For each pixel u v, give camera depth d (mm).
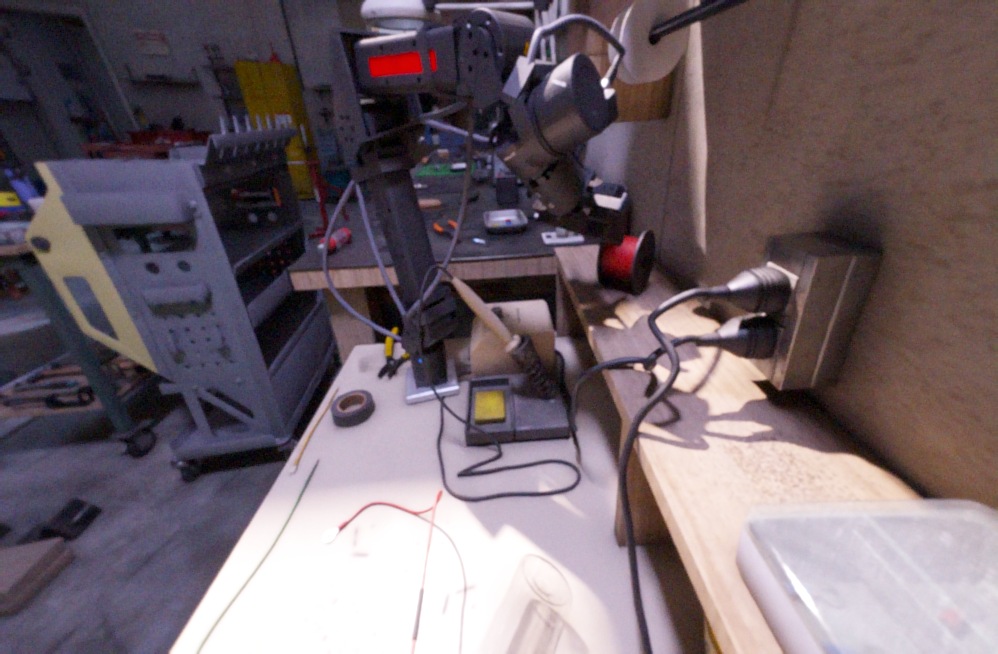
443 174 1839
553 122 357
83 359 1543
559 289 779
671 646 362
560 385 684
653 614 382
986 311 246
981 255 247
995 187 241
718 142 490
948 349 264
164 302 1337
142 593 1267
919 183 275
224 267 1314
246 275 1959
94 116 8704
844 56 325
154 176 1199
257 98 5883
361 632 382
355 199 6271
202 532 1417
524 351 562
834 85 333
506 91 368
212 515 1471
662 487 287
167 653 1129
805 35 361
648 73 489
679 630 372
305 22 5940
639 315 511
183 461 1543
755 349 338
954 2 260
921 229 275
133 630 1186
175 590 1263
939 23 266
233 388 1485
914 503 275
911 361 284
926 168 271
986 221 245
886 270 297
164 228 4406
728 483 288
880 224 299
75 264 1262
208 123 6382
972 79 250
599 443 565
